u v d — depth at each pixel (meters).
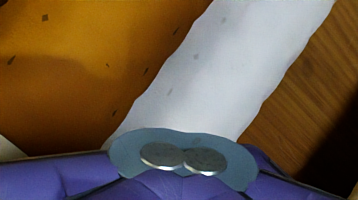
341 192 0.650
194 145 0.202
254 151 0.288
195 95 0.432
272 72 0.453
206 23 0.440
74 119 0.365
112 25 0.367
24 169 0.189
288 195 0.192
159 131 0.205
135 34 0.372
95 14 0.367
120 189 0.186
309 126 0.630
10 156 0.354
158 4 0.374
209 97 0.435
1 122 0.354
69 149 0.366
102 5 0.366
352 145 0.649
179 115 0.430
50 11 0.367
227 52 0.438
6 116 0.355
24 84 0.358
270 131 0.615
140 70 0.379
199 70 0.434
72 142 0.366
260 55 0.443
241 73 0.440
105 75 0.369
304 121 0.627
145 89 0.391
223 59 0.437
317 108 0.631
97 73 0.366
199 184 0.190
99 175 0.190
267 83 0.451
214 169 0.195
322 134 0.636
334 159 0.643
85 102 0.366
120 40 0.368
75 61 0.363
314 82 0.627
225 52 0.437
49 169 0.190
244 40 0.439
